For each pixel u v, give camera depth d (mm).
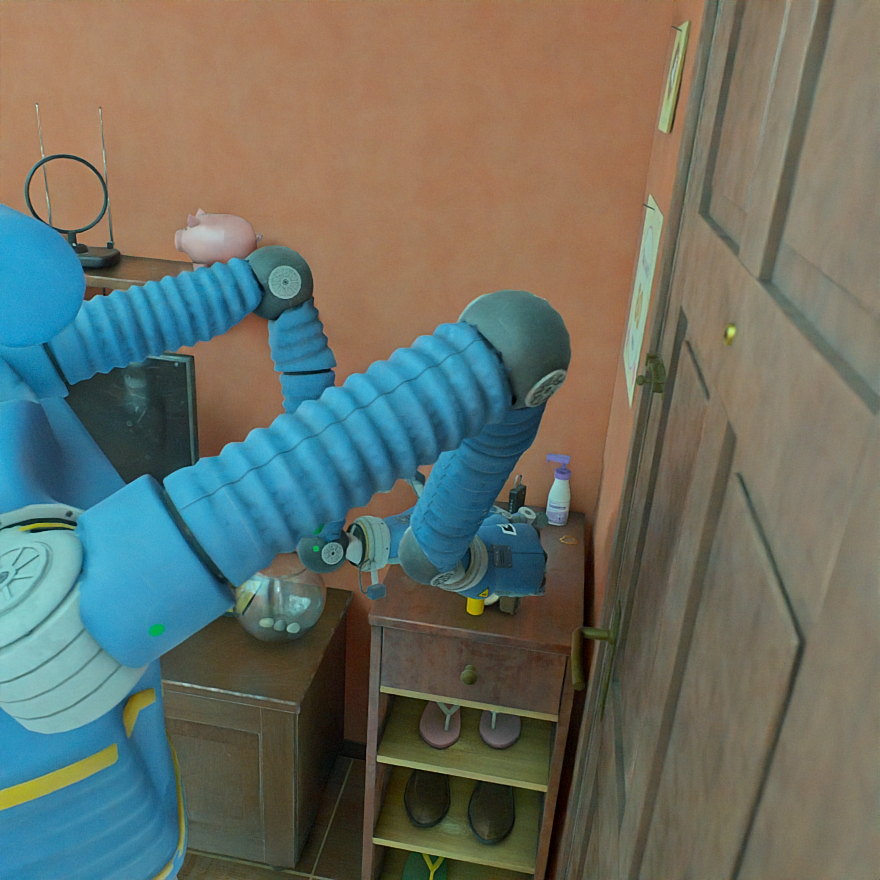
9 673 573
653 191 1431
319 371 1236
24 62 1718
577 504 1886
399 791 1814
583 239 1664
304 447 654
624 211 1631
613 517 1407
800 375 438
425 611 1482
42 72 1720
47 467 761
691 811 580
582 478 1860
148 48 1666
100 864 824
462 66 1581
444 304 1762
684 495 769
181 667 1751
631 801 828
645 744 787
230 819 1850
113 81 1702
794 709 381
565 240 1670
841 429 367
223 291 1152
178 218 1789
